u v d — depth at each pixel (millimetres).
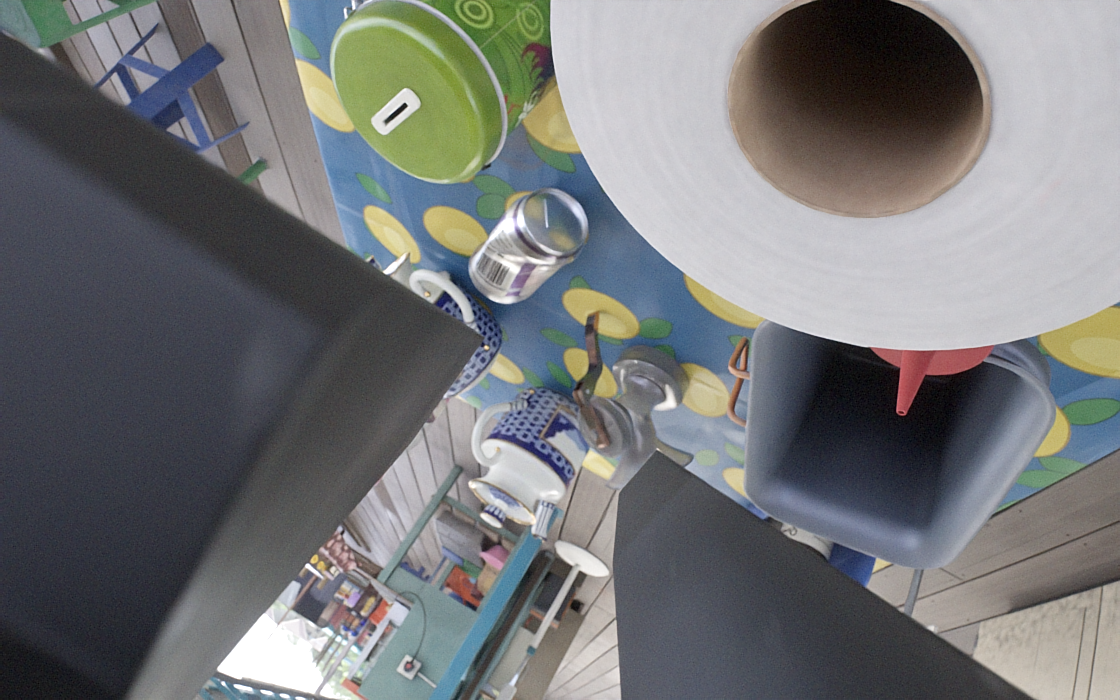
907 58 161
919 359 206
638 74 130
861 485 426
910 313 140
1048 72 91
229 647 51
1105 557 1587
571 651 6990
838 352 480
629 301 575
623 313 593
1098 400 396
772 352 322
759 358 323
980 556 1877
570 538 3794
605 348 652
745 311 510
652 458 103
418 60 304
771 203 137
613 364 667
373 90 335
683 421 682
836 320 153
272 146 2144
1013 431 279
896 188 127
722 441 674
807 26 153
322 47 519
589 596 4653
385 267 757
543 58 351
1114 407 392
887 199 127
